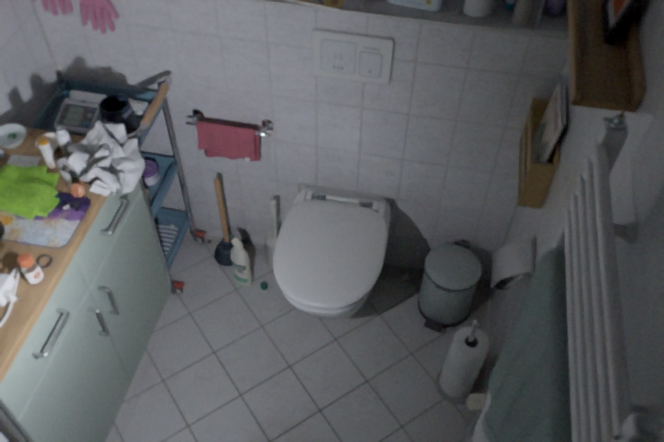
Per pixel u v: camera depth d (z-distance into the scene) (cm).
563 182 169.9
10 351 157.1
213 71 221.4
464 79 204.6
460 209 247.1
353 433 233.7
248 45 210.8
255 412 238.2
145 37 216.7
